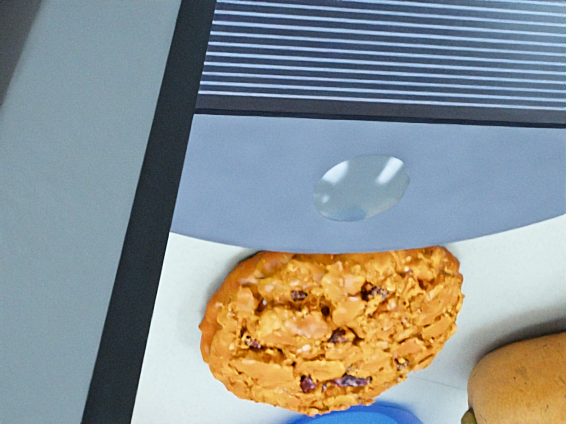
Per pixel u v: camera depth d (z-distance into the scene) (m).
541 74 0.156
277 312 0.316
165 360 0.360
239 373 0.342
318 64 0.147
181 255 0.318
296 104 0.152
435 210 0.176
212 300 0.329
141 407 0.380
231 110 0.152
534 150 0.169
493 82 0.155
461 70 0.152
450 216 0.178
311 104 0.152
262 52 0.143
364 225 0.176
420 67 0.150
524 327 0.385
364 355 0.336
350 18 0.141
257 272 0.318
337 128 0.157
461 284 0.343
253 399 0.352
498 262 0.350
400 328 0.330
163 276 0.324
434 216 0.177
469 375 0.405
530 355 0.370
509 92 0.158
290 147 0.158
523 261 0.352
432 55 0.149
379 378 0.348
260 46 0.142
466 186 0.173
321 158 0.161
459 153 0.166
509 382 0.367
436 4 0.142
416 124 0.159
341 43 0.144
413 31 0.145
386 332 0.328
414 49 0.148
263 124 0.153
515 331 0.386
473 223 0.181
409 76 0.151
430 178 0.169
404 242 0.181
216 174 0.160
